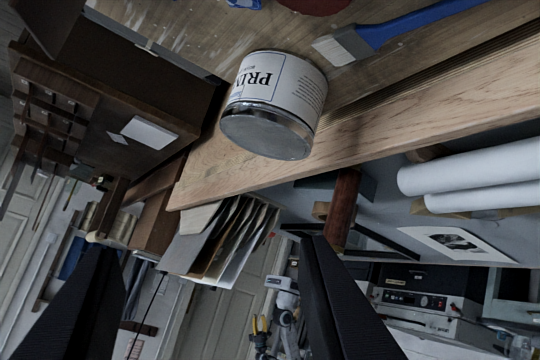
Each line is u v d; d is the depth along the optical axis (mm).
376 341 56
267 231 1294
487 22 412
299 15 479
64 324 57
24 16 328
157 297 4540
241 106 529
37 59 1164
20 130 1574
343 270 67
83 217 4094
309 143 552
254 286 5260
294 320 5296
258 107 520
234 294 5134
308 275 67
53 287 4089
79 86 1223
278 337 2874
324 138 724
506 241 1010
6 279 3918
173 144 1499
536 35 428
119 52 1278
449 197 686
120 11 571
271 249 5427
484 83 463
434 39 454
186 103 1361
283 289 2682
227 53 593
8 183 4014
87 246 4201
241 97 538
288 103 528
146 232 1775
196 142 1558
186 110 1358
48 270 4085
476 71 480
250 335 2623
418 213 909
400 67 514
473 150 589
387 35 454
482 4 394
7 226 3970
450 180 605
